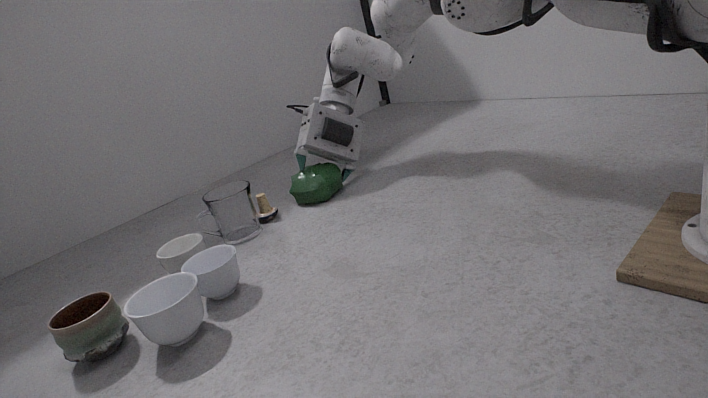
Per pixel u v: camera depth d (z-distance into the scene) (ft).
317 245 2.315
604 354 1.260
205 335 1.820
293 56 4.290
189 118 3.699
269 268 2.213
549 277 1.628
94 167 3.276
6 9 2.819
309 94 4.474
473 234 2.036
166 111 3.567
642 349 1.243
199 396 1.503
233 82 3.916
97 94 3.226
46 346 2.044
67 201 3.188
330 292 1.887
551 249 1.783
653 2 1.041
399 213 2.427
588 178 2.263
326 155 2.937
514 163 2.671
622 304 1.417
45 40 2.977
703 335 1.235
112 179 3.368
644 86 3.225
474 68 4.176
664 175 2.102
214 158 3.892
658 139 2.486
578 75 3.526
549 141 2.860
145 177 3.527
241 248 2.509
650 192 1.994
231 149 3.988
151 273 2.495
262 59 4.074
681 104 2.892
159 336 1.704
